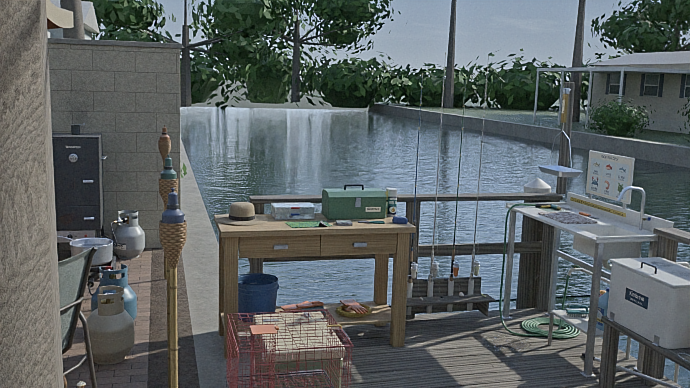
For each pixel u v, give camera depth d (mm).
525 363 4723
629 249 4535
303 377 3804
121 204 7343
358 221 4858
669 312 3791
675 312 3782
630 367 4714
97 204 6733
